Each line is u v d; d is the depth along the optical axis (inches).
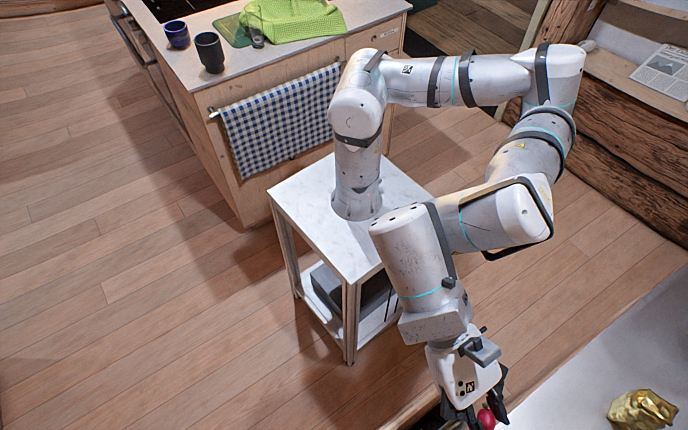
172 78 61.24
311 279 65.81
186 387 63.90
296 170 73.32
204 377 64.75
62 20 127.53
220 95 53.93
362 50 37.05
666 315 32.88
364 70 34.90
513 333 68.65
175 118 87.68
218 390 63.59
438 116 101.41
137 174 90.34
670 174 73.16
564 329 69.04
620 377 30.07
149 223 82.48
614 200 84.13
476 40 121.19
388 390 63.39
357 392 63.24
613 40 75.87
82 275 75.63
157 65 69.59
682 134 69.26
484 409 26.21
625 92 70.81
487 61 32.58
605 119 77.90
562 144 26.86
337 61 60.99
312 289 67.06
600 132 79.84
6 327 70.15
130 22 67.90
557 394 29.35
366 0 63.17
